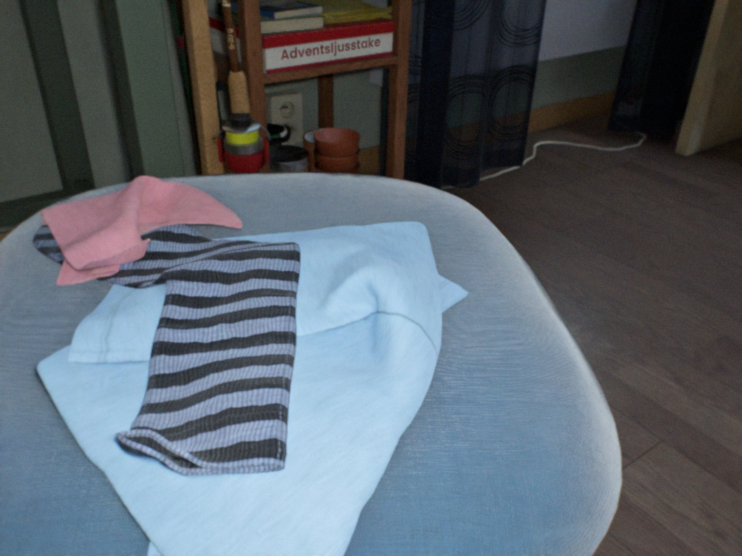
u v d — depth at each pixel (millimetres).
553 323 409
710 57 1793
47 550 267
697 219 1577
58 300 413
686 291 1298
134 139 795
